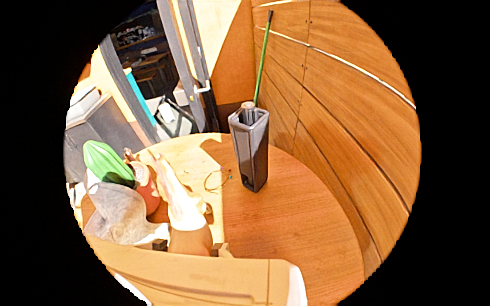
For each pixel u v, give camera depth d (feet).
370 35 0.764
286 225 0.872
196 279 0.268
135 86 6.507
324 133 1.605
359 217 1.201
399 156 0.771
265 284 0.253
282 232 0.847
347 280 0.627
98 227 0.872
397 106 0.731
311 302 0.592
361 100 1.012
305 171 1.122
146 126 6.260
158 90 12.302
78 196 5.410
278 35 2.393
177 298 0.220
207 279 0.269
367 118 0.988
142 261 0.314
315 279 0.663
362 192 1.138
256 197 1.020
